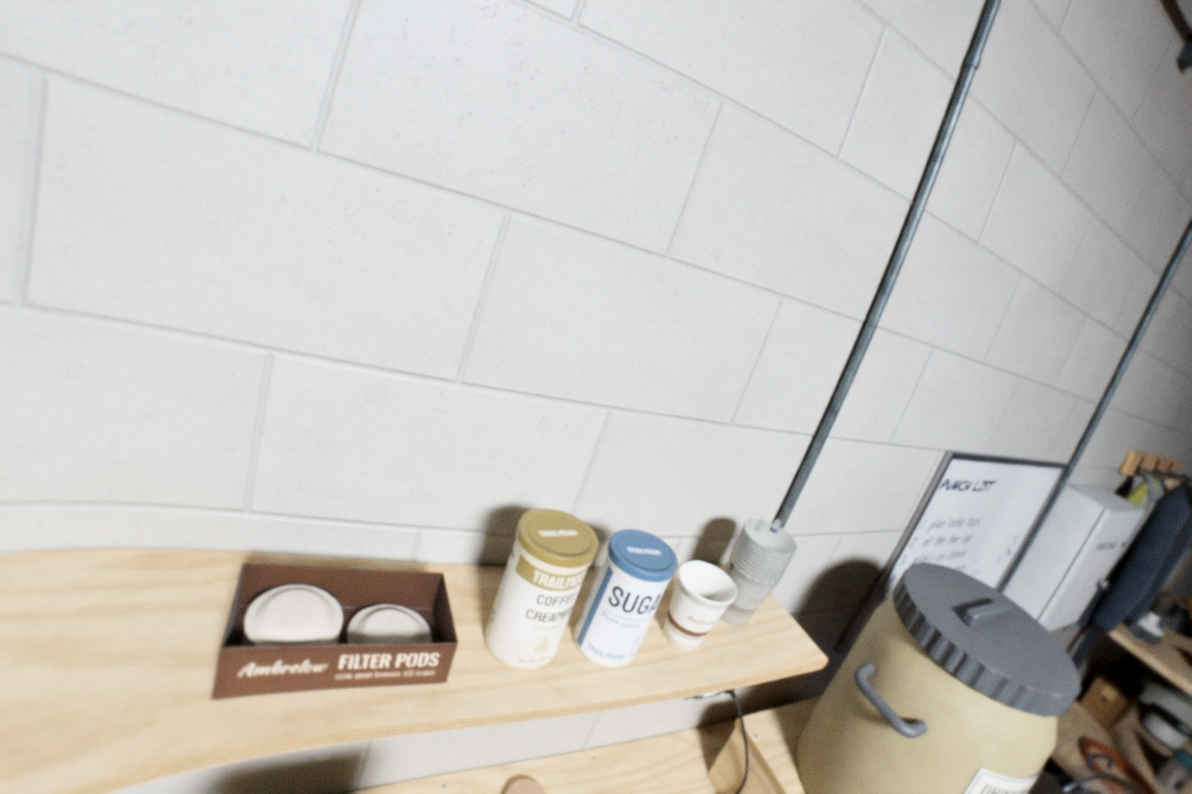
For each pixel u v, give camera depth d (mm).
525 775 895
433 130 538
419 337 602
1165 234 1351
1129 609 1935
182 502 541
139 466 512
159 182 447
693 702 1082
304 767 724
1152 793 2285
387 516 653
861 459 1023
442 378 628
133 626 461
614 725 997
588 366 705
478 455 680
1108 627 1969
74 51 398
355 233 538
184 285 481
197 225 471
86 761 375
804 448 937
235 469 555
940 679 734
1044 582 1558
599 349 704
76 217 430
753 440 876
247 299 511
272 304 523
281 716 439
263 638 458
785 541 807
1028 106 916
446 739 824
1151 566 1900
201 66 434
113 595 480
